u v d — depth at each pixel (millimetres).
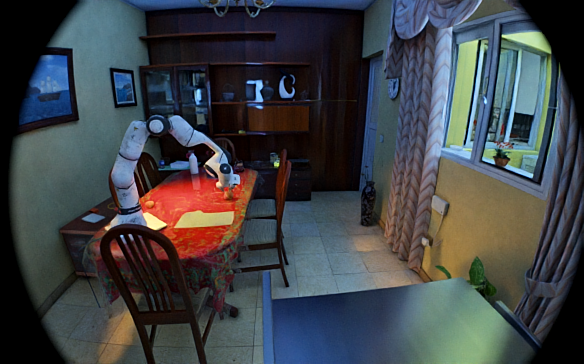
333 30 3376
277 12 3237
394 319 591
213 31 3248
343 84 3646
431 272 2032
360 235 2875
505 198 1300
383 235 2875
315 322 588
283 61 3469
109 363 1341
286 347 523
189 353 1481
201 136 1455
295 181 3653
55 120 1798
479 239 1502
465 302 630
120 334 1560
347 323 584
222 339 1595
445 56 1653
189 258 1191
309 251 2571
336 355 505
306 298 662
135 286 1223
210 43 3299
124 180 1237
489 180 1416
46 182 1752
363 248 2627
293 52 3438
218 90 3527
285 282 2066
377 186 3161
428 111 1916
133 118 3006
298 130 3496
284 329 568
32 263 1555
